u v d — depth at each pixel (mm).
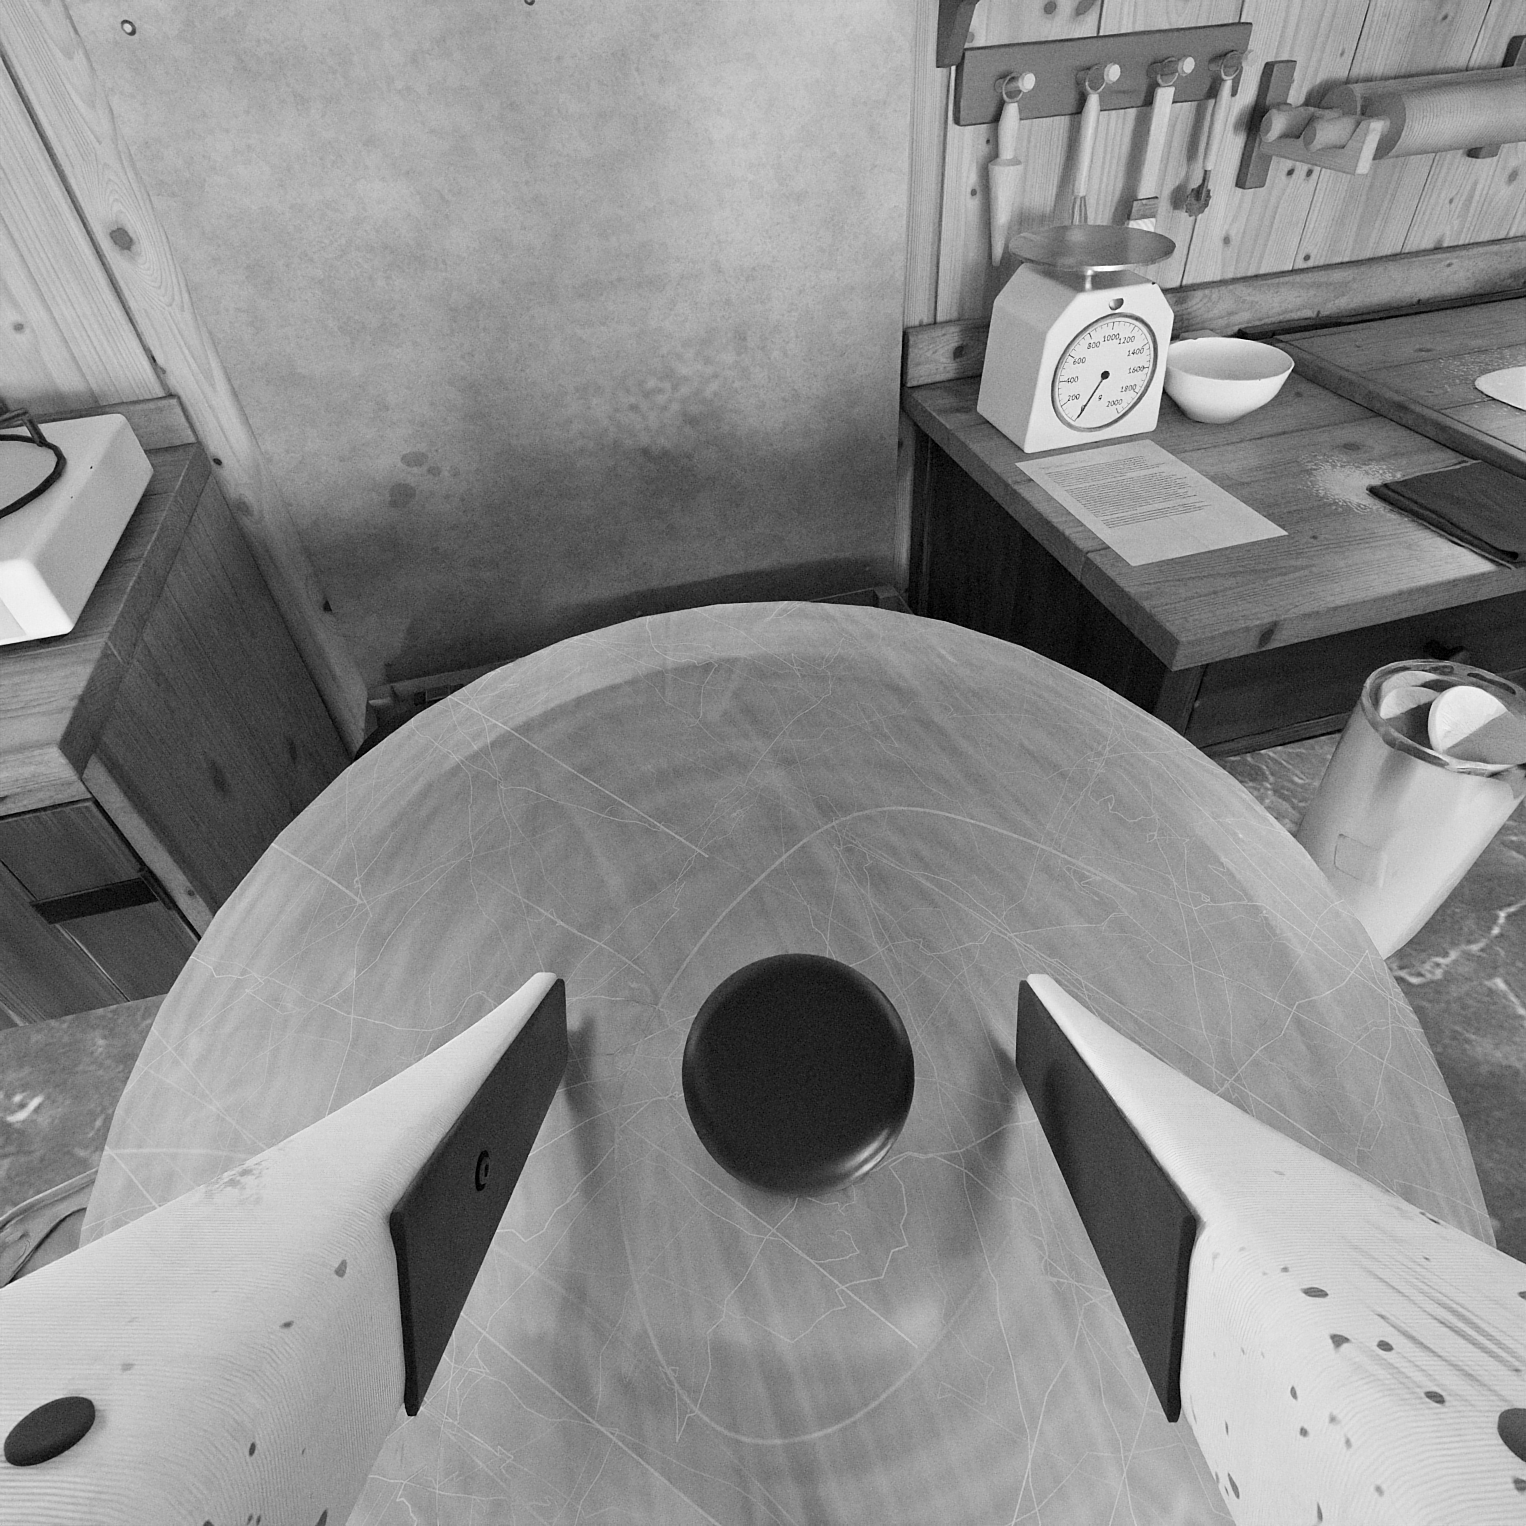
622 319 1064
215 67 836
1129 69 1055
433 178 932
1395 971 452
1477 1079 409
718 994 121
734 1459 116
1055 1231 129
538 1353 122
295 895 163
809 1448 116
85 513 784
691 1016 142
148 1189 139
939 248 1150
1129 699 903
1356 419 1079
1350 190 1243
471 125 913
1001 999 145
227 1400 60
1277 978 155
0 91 829
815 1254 125
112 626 757
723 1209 128
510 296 1017
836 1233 127
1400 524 894
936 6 983
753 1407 118
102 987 829
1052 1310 124
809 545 1324
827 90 978
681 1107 135
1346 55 1131
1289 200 1228
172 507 927
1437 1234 75
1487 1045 420
